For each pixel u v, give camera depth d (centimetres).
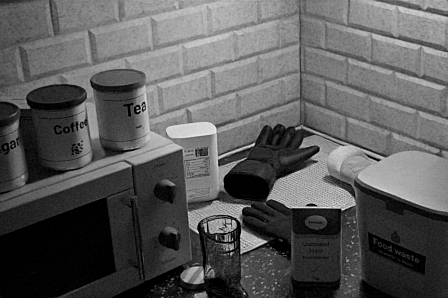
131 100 139.7
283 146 200.0
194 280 150.4
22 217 126.8
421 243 135.9
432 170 145.2
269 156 190.7
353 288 149.7
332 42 201.6
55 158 134.5
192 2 181.7
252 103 204.9
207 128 173.3
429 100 184.8
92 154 139.7
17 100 144.3
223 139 201.9
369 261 147.6
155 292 148.9
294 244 147.4
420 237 135.4
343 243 164.5
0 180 127.5
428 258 136.5
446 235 132.7
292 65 210.6
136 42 174.8
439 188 138.7
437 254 135.1
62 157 134.5
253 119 207.1
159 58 180.4
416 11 179.7
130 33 173.0
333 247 146.9
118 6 169.3
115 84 138.4
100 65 170.7
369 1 188.7
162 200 143.5
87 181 133.2
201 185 174.8
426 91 184.6
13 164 127.9
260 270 155.5
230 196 183.0
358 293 148.3
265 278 153.0
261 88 205.6
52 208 130.1
